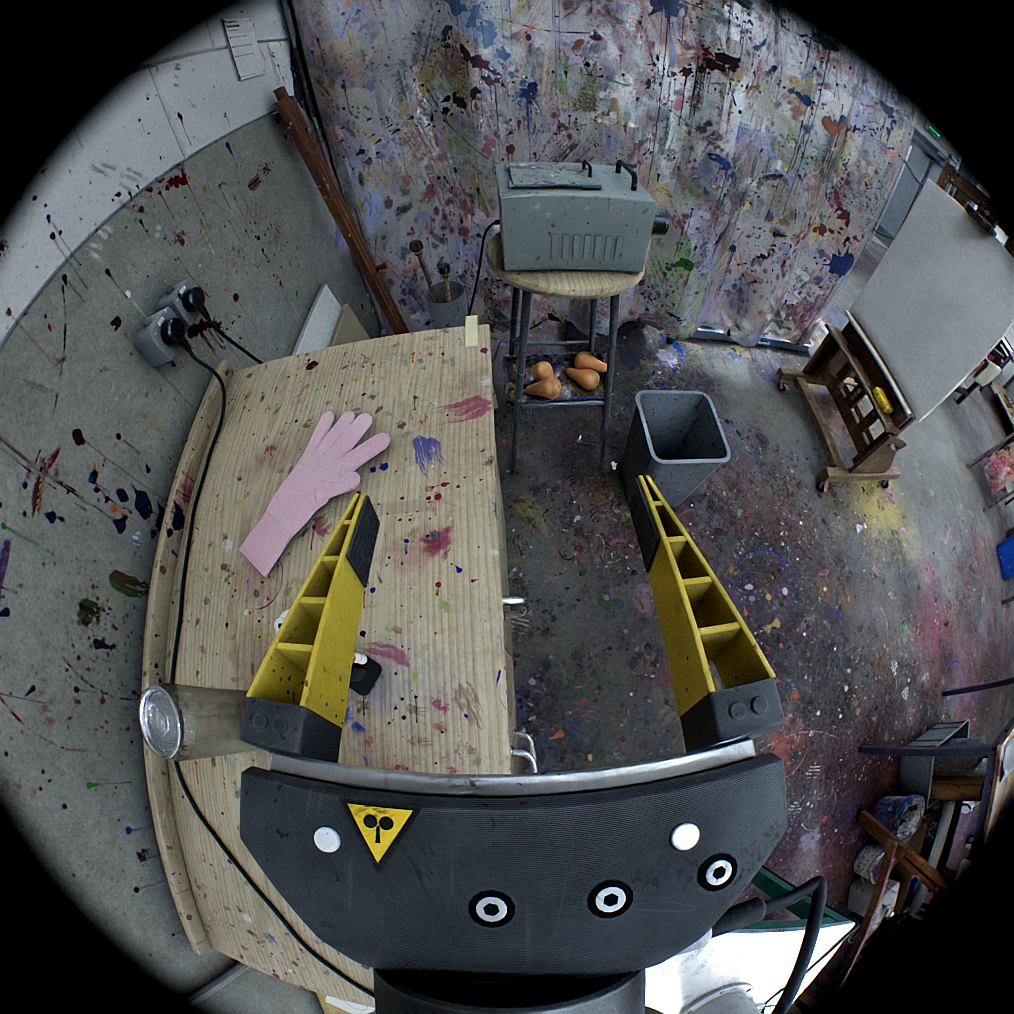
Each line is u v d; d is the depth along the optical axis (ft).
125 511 1.179
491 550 1.362
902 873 1.487
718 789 0.183
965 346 1.735
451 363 1.712
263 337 2.293
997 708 2.340
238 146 1.367
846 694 3.356
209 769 1.041
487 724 1.136
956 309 1.690
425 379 1.682
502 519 3.224
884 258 2.522
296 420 1.646
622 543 4.348
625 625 3.992
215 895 0.773
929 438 4.778
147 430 1.311
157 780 0.922
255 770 0.209
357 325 3.611
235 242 1.737
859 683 3.376
